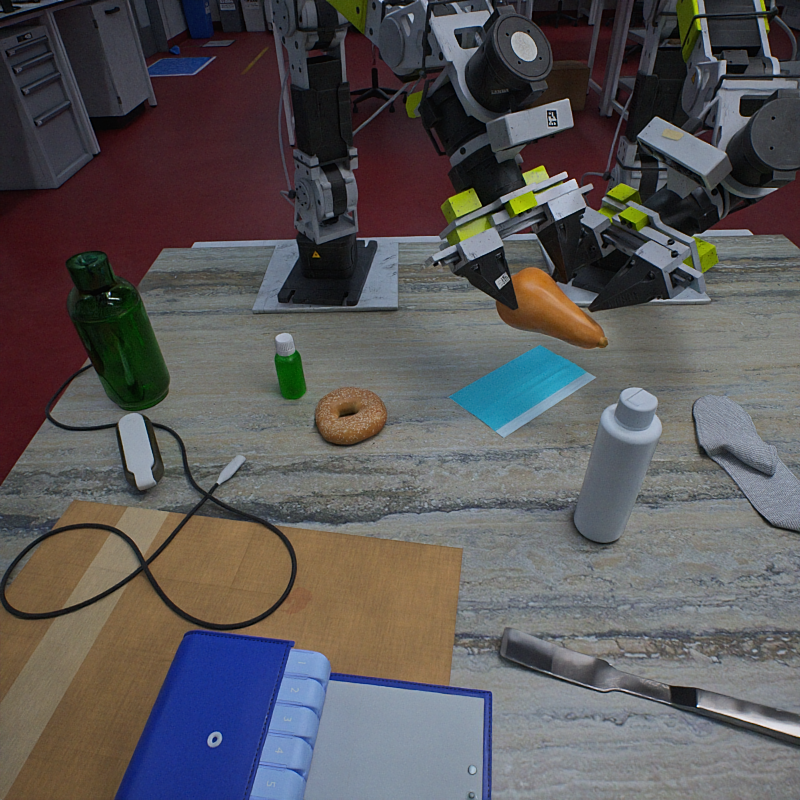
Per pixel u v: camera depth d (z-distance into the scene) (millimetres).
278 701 408
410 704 445
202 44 7318
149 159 3910
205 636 444
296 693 412
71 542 572
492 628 498
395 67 560
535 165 3620
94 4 4014
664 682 459
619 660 474
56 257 2820
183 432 695
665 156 525
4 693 461
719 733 429
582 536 567
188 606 516
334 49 744
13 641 494
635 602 512
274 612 510
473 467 640
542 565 544
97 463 659
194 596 523
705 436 662
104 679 468
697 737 428
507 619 504
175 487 629
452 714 439
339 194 837
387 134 4188
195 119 4637
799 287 914
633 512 587
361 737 428
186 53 6873
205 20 7538
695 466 632
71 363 2146
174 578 538
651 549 554
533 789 406
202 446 676
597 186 3332
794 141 471
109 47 4196
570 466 637
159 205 3285
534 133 498
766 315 855
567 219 577
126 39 4460
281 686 416
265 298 911
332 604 514
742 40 569
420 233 2912
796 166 472
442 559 547
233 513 600
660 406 708
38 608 518
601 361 780
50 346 2235
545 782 409
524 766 417
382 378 764
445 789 402
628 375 756
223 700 406
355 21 585
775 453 630
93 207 3292
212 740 387
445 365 782
